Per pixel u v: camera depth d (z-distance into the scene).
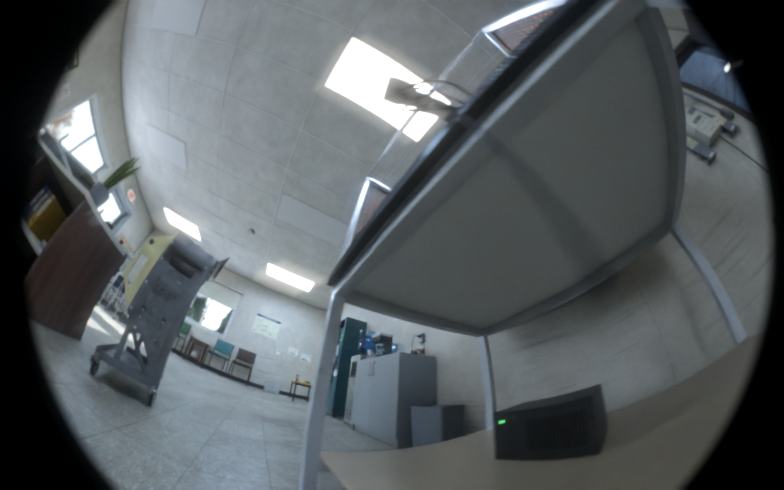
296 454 0.643
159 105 1.159
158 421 0.254
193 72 1.052
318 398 0.480
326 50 1.258
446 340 1.779
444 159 0.383
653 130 0.200
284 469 0.441
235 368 3.178
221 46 0.954
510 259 0.617
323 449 0.828
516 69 0.218
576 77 0.203
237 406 1.179
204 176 2.213
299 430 1.132
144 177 1.971
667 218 0.362
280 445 0.698
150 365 0.405
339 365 2.665
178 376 1.067
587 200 0.409
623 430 0.167
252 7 0.734
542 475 0.171
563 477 0.133
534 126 0.302
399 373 1.474
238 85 1.364
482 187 0.426
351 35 1.164
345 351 2.862
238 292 4.160
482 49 1.197
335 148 2.073
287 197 2.587
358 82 1.522
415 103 0.456
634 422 0.164
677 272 0.404
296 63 1.318
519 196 0.433
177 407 0.489
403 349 2.248
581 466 0.137
